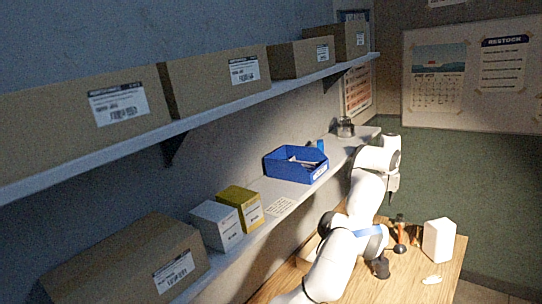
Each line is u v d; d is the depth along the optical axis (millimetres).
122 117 508
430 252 1339
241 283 1170
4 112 380
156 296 610
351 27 1138
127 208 764
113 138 501
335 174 1694
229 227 769
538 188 1649
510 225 1822
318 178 1083
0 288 571
